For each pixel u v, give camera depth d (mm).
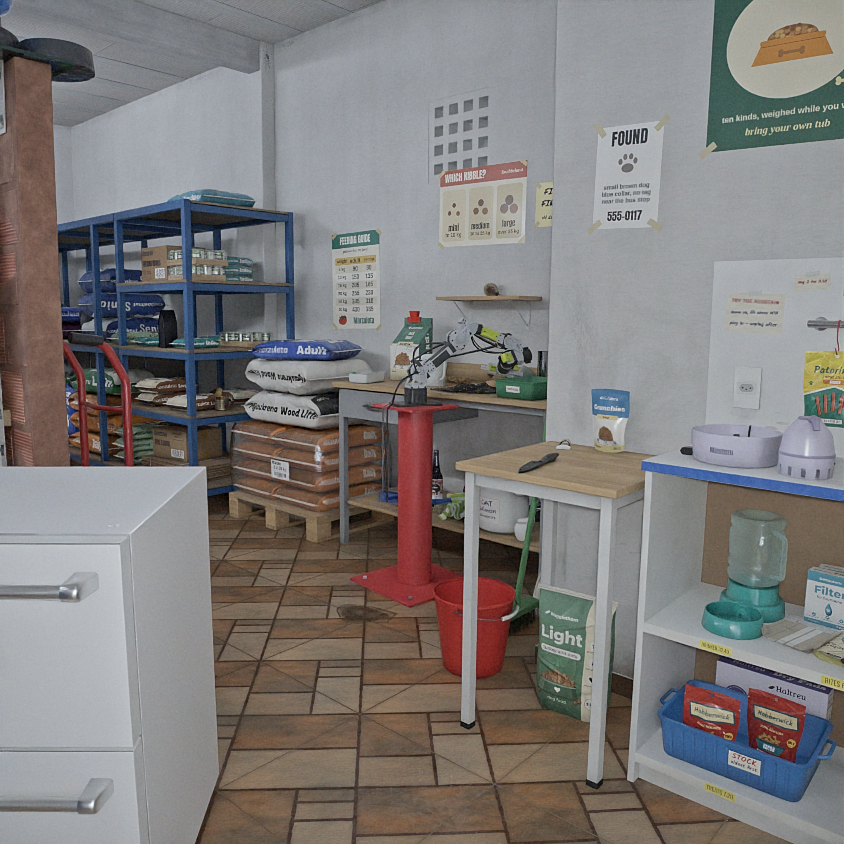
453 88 3833
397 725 2160
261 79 4731
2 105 1827
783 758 1798
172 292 4936
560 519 2434
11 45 1794
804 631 1751
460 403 3267
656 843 1663
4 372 1996
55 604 1186
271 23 4414
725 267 1975
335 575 3415
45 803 1172
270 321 4978
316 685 2393
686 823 1730
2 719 1209
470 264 3873
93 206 6710
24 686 1203
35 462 1913
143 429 4956
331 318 4648
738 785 1736
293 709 2243
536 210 3569
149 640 1326
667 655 1972
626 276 2194
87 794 1187
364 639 2740
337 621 2900
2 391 2021
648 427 2194
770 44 1854
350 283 4498
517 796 1836
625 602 2301
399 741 2078
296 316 4879
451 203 3916
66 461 1973
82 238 6020
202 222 4984
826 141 1797
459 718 2201
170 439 4657
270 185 4867
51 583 1181
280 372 4079
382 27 4123
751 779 1718
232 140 5173
